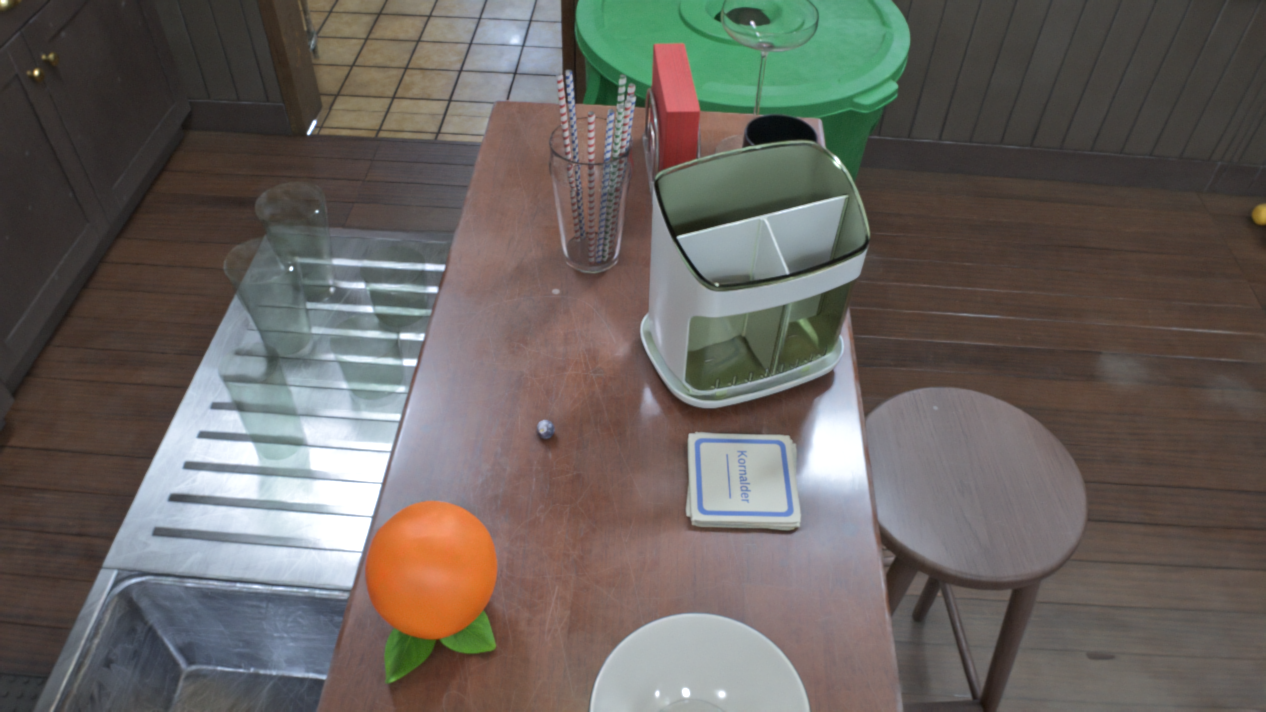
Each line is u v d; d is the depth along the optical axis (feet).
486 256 3.355
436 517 2.211
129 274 8.488
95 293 8.308
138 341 7.920
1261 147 9.386
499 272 3.299
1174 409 7.725
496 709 2.240
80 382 7.589
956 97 9.232
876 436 4.272
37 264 7.490
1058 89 9.085
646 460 2.761
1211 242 9.263
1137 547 6.793
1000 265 8.911
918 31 8.747
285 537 3.286
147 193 9.307
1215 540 6.848
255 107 9.803
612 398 2.919
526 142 3.842
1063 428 7.553
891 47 6.066
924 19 8.654
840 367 3.036
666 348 2.844
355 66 11.061
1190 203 9.699
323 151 9.856
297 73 9.640
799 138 3.480
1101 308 8.543
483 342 3.067
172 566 3.198
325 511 3.365
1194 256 9.107
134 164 8.789
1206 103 9.071
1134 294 8.690
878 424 4.319
